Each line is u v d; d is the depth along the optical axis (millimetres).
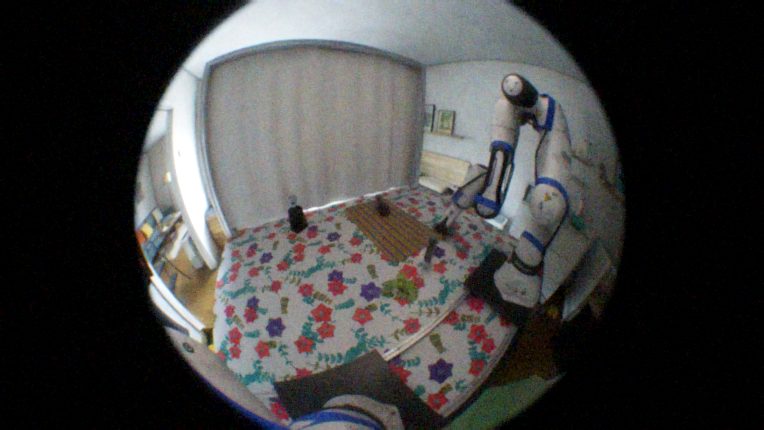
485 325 318
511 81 212
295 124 654
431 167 2611
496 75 1120
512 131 332
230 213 611
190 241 922
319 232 724
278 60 411
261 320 305
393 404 145
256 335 255
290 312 360
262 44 274
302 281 472
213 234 1299
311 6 352
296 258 564
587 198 601
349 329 344
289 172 753
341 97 715
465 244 662
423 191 1208
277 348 246
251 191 649
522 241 342
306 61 503
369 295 450
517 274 341
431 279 504
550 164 215
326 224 785
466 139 1939
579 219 599
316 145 766
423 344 304
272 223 764
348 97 734
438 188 2023
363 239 694
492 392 183
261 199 709
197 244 930
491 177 396
